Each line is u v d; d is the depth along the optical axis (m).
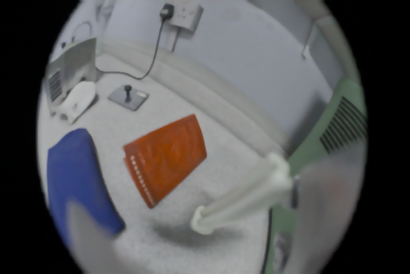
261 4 0.145
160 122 0.260
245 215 0.070
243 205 0.062
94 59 0.173
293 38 0.154
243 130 0.346
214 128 0.339
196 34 0.271
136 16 0.274
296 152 0.212
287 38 0.166
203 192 0.194
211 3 0.199
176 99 0.356
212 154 0.267
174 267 0.089
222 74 0.309
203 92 0.342
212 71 0.316
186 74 0.349
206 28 0.251
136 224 0.110
